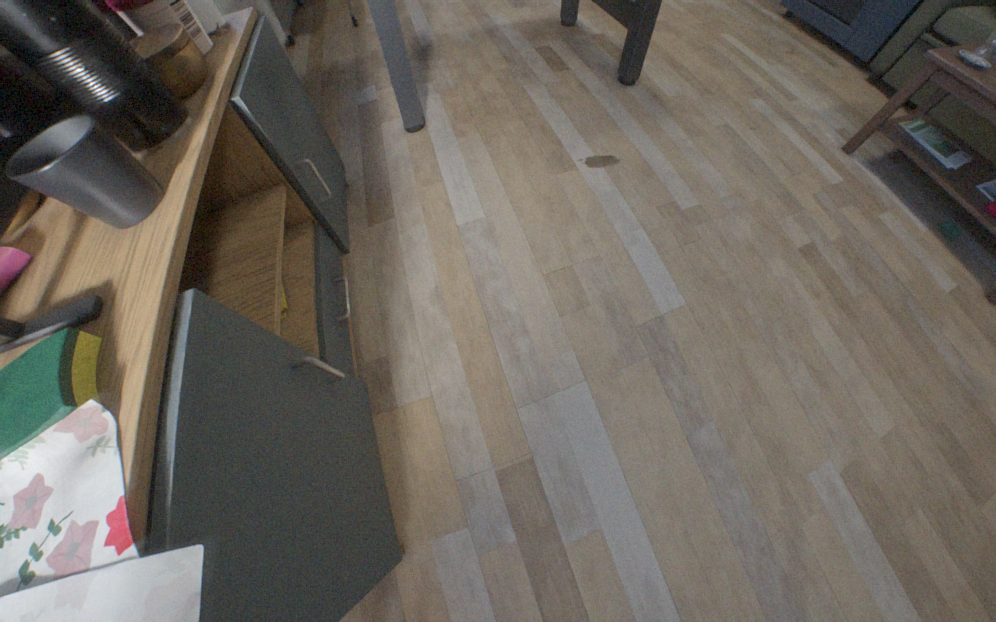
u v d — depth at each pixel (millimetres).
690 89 1340
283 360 399
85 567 153
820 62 1572
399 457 688
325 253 702
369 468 553
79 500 170
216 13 491
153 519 185
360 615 543
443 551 603
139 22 380
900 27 1333
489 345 808
